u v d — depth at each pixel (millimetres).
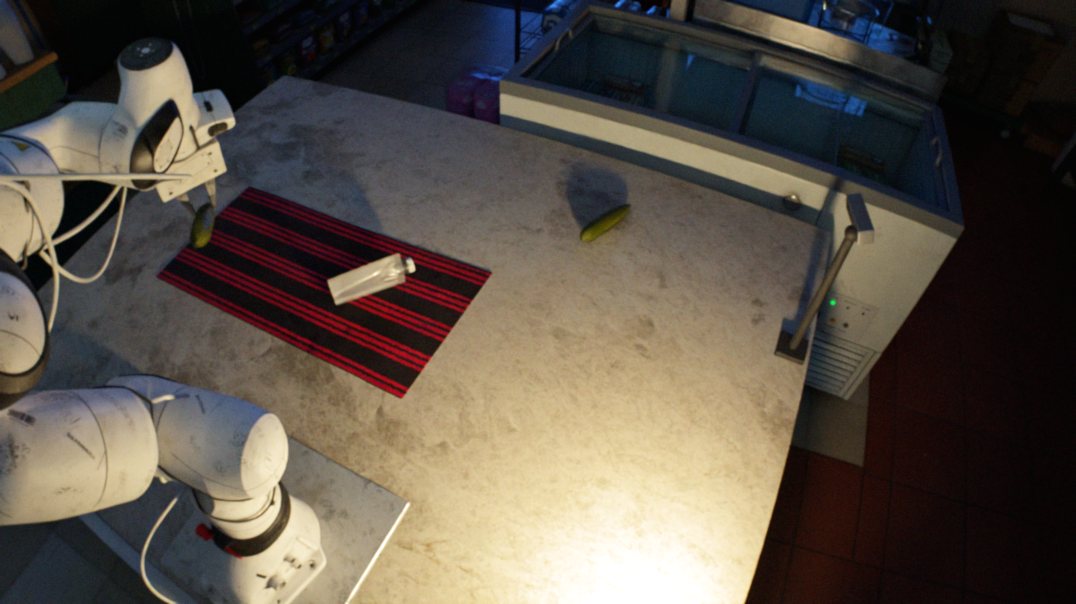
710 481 967
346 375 1088
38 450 352
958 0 3047
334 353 1116
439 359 1114
